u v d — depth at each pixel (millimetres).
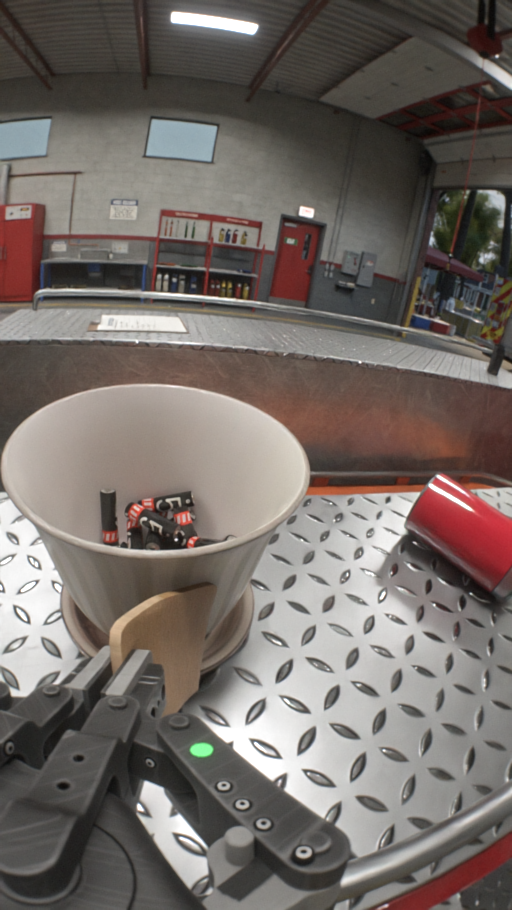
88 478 289
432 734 236
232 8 2660
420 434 1430
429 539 411
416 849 110
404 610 354
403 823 171
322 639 316
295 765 213
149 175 6030
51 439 246
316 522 460
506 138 4007
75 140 5246
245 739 227
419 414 1375
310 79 4630
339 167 6593
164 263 6657
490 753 214
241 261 7401
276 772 207
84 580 183
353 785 200
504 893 237
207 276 6891
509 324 7135
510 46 1989
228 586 210
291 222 7273
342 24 2725
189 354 1074
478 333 12356
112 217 6320
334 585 375
